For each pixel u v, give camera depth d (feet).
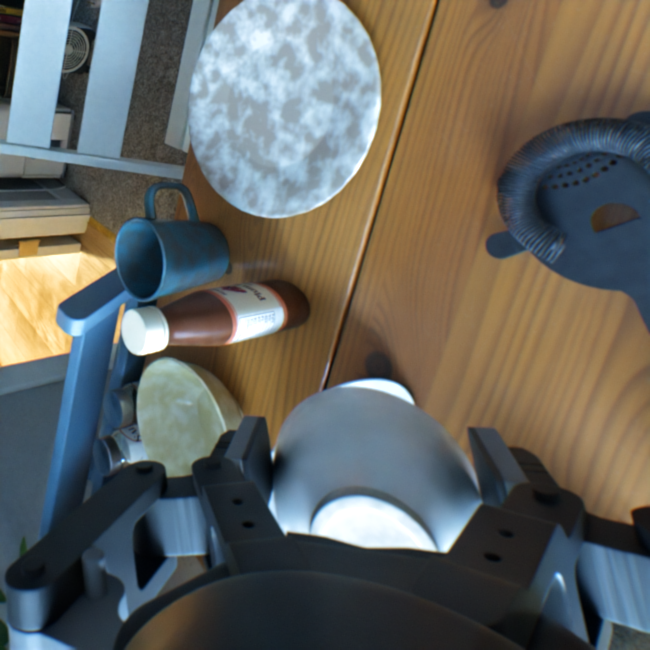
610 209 0.994
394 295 1.324
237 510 0.379
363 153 1.333
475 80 1.187
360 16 1.419
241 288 1.476
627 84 0.979
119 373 2.217
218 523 0.365
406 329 1.298
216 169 1.775
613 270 0.945
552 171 1.057
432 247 1.253
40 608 0.342
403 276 1.307
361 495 0.470
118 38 3.051
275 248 1.631
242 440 0.537
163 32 5.916
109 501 0.442
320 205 1.504
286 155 1.578
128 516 0.426
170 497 0.469
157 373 1.852
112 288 1.882
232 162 1.738
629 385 0.967
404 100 1.318
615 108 0.992
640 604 0.337
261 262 1.674
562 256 1.013
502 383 1.130
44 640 0.336
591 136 1.011
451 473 0.496
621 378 0.976
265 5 1.618
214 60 1.802
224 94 1.789
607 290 0.995
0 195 7.035
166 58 5.861
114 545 0.406
